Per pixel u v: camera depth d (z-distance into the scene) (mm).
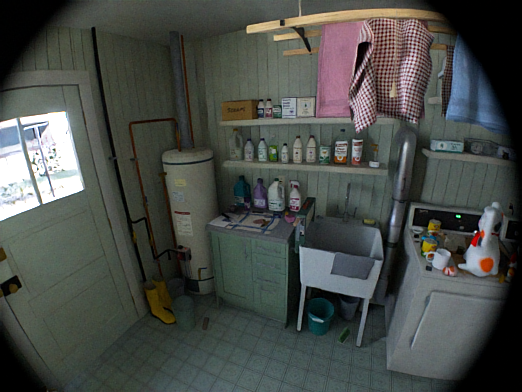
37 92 1230
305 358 1785
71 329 1595
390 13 535
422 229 1658
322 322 1845
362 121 722
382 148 1762
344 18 586
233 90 2085
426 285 1267
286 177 2173
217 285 2226
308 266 1724
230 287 2174
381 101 735
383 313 2128
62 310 1530
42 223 1373
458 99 608
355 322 2068
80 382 1594
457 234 1590
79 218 1606
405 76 646
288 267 1832
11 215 1200
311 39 1689
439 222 1572
